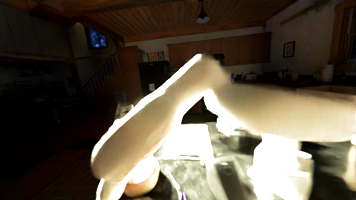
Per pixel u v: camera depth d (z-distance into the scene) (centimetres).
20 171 180.4
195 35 355.1
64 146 242.2
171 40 361.7
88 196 130.4
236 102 18.6
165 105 17.6
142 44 369.0
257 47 320.4
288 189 31.0
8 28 416.1
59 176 163.4
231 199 22.9
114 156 16.3
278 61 298.1
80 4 181.4
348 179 34.4
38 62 491.3
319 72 208.4
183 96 21.7
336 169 37.9
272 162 33.9
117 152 16.3
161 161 49.1
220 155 49.2
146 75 309.0
